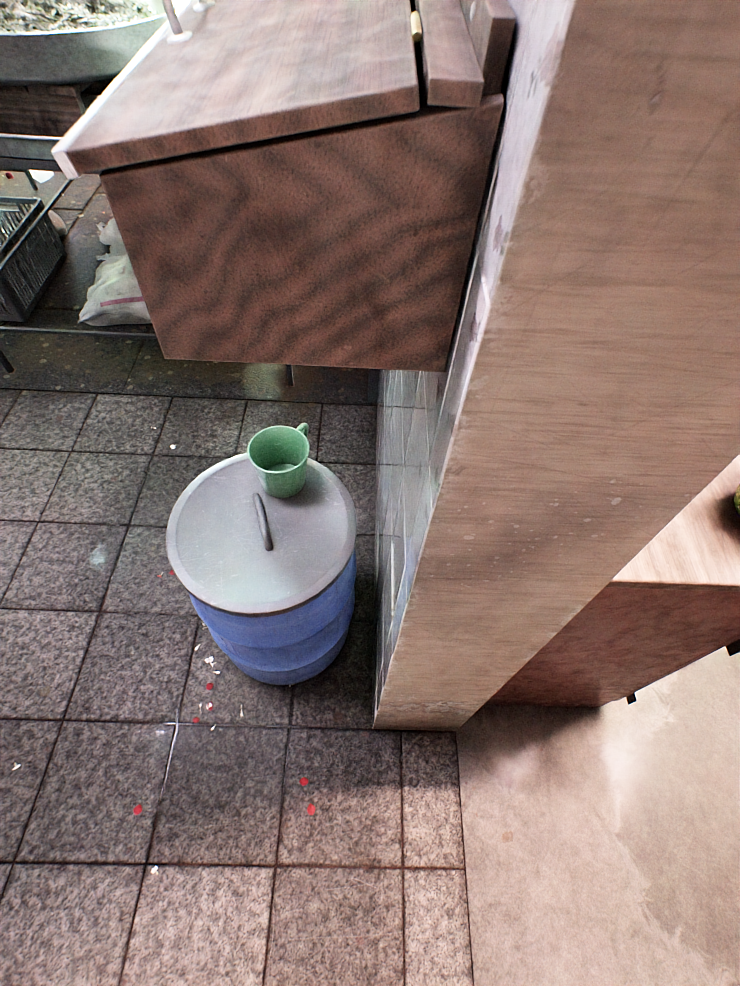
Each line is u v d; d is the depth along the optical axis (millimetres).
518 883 1205
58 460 1848
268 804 1270
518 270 275
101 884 1165
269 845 1222
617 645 1001
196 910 1147
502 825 1270
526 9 240
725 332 306
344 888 1183
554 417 369
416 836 1248
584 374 335
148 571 1617
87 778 1283
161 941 1115
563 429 380
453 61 272
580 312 296
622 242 262
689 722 1435
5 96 1435
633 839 1268
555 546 527
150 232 323
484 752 1365
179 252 334
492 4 260
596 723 1421
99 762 1304
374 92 258
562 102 213
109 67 1407
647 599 813
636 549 530
